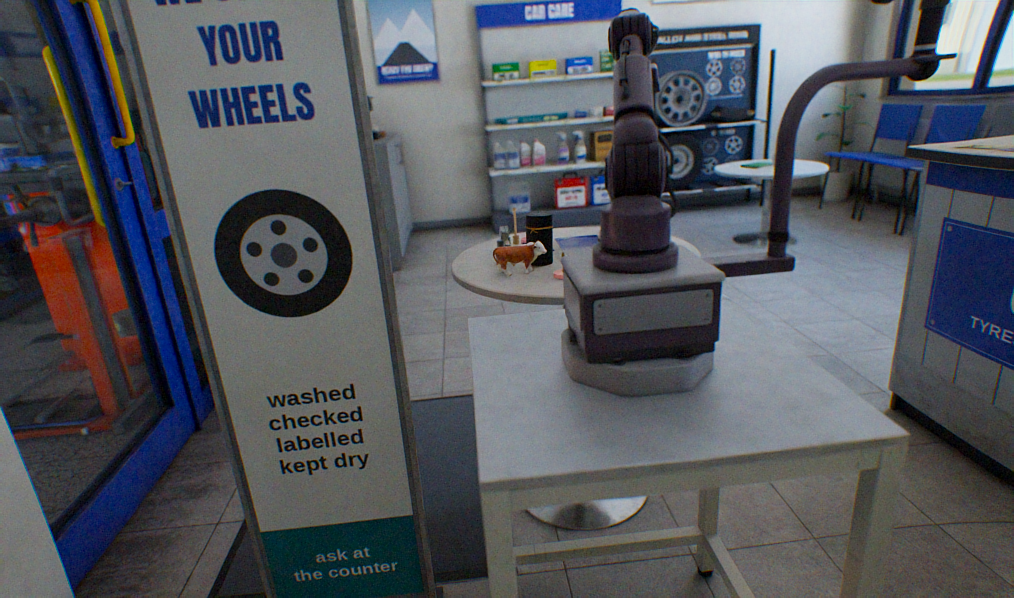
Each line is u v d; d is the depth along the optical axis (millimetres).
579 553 1410
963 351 1751
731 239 4353
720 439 764
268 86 913
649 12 4975
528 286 1379
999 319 1625
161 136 923
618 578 1488
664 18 5000
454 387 2491
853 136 5454
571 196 5141
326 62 908
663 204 889
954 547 1507
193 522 1801
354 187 971
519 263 1565
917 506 1644
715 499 1388
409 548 1215
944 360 1824
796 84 5262
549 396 896
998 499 1662
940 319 1821
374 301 1038
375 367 1079
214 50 890
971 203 1678
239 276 1005
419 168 5235
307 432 1110
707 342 884
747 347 1009
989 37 4138
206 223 972
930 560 1471
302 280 1015
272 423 1099
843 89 5043
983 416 1708
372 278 1024
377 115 5067
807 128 5397
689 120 5074
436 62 4956
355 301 1035
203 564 1631
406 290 3776
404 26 4850
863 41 5186
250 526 1166
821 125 5398
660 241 873
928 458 1835
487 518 733
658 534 1430
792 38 5132
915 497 1678
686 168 5241
